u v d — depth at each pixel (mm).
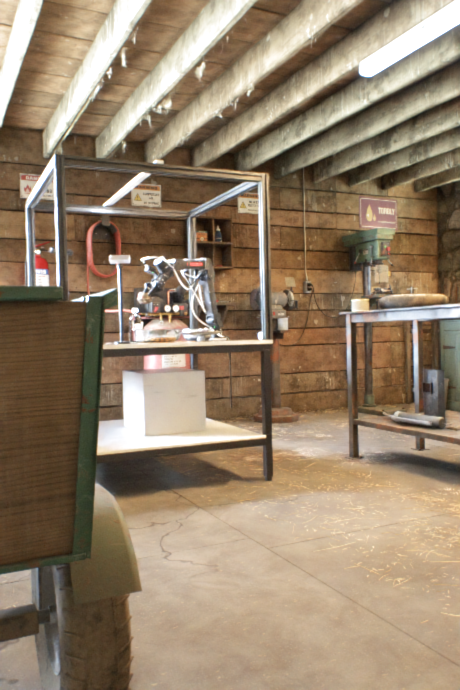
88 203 4908
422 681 1337
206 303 3611
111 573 1078
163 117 4532
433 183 6072
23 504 690
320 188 5833
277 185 5635
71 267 4856
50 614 1212
